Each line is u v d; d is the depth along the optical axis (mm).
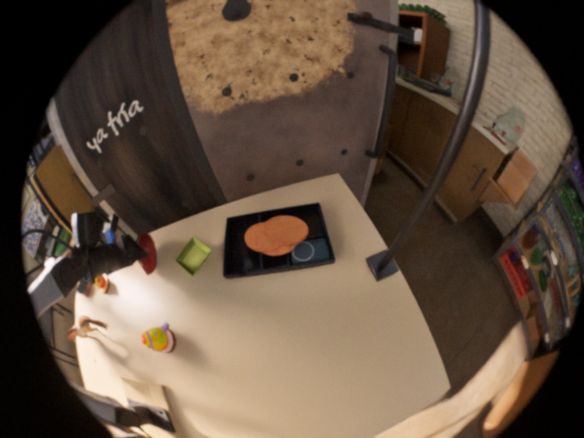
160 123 361
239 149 564
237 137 526
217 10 170
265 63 366
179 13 121
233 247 437
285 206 516
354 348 306
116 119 254
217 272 409
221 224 490
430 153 1267
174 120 381
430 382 229
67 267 94
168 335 296
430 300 1004
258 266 407
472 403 413
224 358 293
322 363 292
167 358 271
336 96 528
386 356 287
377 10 249
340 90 512
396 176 1695
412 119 1280
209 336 319
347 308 356
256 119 504
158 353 273
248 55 328
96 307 298
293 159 687
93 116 180
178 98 335
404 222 1376
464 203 1092
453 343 791
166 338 276
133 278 386
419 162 1436
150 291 369
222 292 380
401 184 1628
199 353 293
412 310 337
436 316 932
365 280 388
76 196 345
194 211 673
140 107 285
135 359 243
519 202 663
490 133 626
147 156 410
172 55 224
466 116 107
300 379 273
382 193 1560
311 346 314
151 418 123
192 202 636
